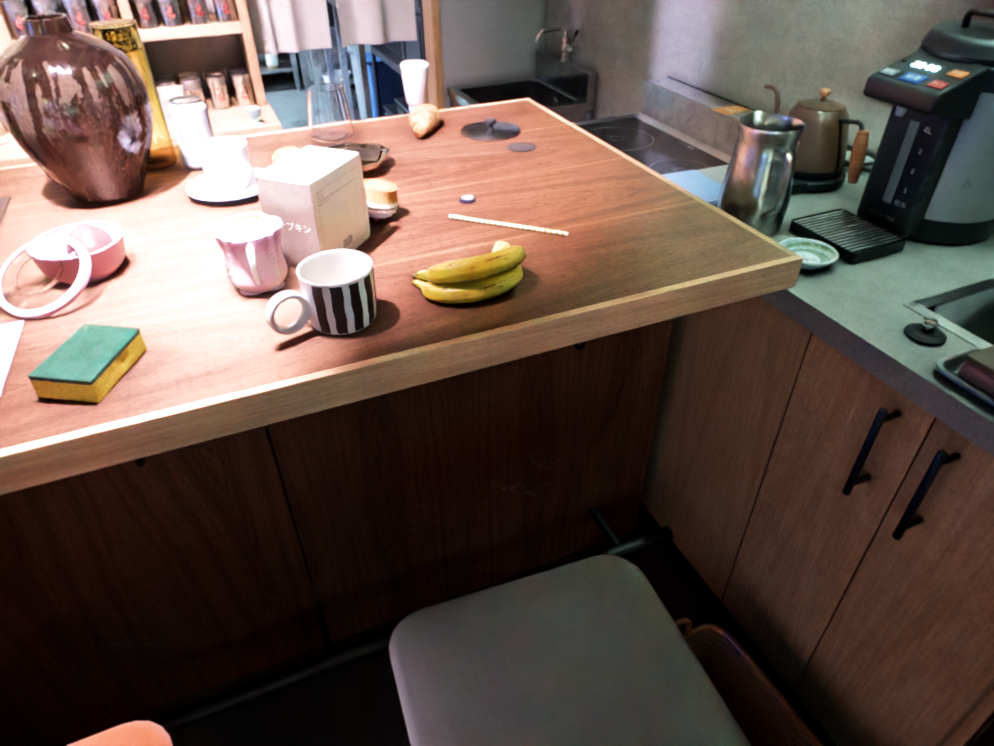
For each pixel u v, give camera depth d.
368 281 0.788
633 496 1.573
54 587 1.062
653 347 1.306
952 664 0.971
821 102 1.323
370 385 0.776
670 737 0.692
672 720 0.706
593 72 2.490
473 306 0.858
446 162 1.277
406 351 0.780
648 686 0.735
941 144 1.071
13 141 2.128
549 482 1.416
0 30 2.018
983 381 0.839
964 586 0.921
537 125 1.453
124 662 1.217
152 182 1.212
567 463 1.404
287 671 1.196
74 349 0.733
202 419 0.713
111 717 1.287
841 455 1.069
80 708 1.239
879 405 0.977
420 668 0.758
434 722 0.710
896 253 1.153
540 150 1.325
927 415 0.909
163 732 0.718
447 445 1.232
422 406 1.155
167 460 1.013
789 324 1.103
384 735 1.353
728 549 1.429
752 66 1.797
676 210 1.089
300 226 0.897
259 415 0.739
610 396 1.337
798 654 1.297
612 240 1.005
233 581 1.211
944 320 0.980
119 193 1.122
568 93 2.643
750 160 1.134
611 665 0.755
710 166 1.757
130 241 1.020
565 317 0.837
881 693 1.117
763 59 1.756
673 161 1.790
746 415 1.263
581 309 0.849
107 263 0.907
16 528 0.976
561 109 2.512
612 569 0.862
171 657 1.259
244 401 0.721
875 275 1.093
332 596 1.344
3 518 0.959
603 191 1.155
